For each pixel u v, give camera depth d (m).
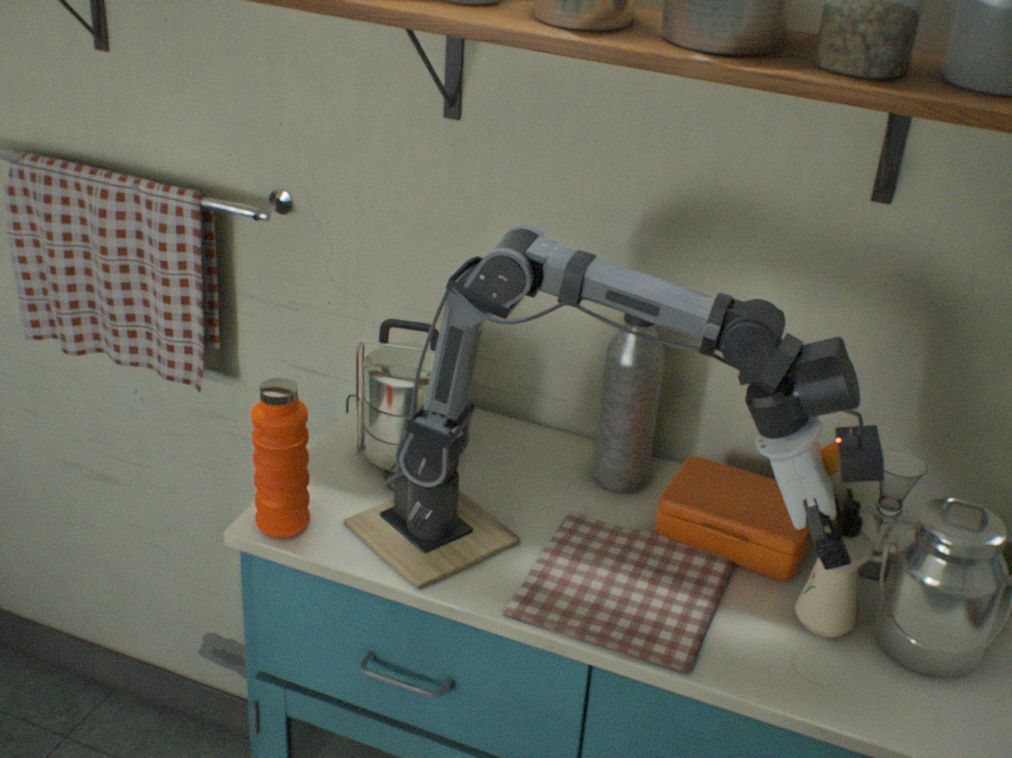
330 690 1.672
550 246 1.389
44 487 2.402
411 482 1.568
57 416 2.298
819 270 1.615
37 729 2.476
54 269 2.012
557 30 1.419
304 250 1.916
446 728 1.618
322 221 1.879
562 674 1.498
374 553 1.585
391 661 1.602
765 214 1.610
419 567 1.552
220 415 2.138
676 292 1.356
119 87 1.914
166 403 2.175
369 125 1.775
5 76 1.990
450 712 1.602
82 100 1.952
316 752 1.947
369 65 1.733
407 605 1.547
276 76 1.798
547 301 1.791
